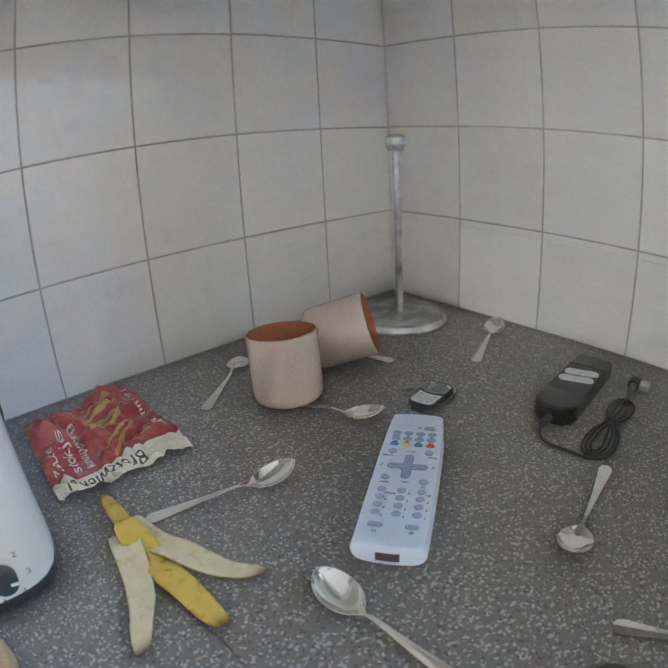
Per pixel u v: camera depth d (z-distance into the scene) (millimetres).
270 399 559
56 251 561
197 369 687
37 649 266
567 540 351
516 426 516
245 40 638
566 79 585
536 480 430
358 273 901
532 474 439
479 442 495
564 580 318
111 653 274
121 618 304
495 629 289
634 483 405
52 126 510
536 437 493
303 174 770
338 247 855
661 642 247
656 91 496
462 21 668
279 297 804
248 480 459
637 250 593
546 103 622
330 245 843
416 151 826
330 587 331
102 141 559
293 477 461
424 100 778
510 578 329
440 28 702
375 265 923
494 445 488
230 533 393
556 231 680
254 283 767
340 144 800
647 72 495
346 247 867
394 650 282
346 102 783
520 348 697
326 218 823
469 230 797
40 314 566
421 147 816
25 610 298
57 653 266
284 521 406
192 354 729
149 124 592
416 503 386
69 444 501
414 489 402
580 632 273
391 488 405
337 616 312
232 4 605
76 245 576
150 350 683
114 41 523
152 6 536
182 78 600
